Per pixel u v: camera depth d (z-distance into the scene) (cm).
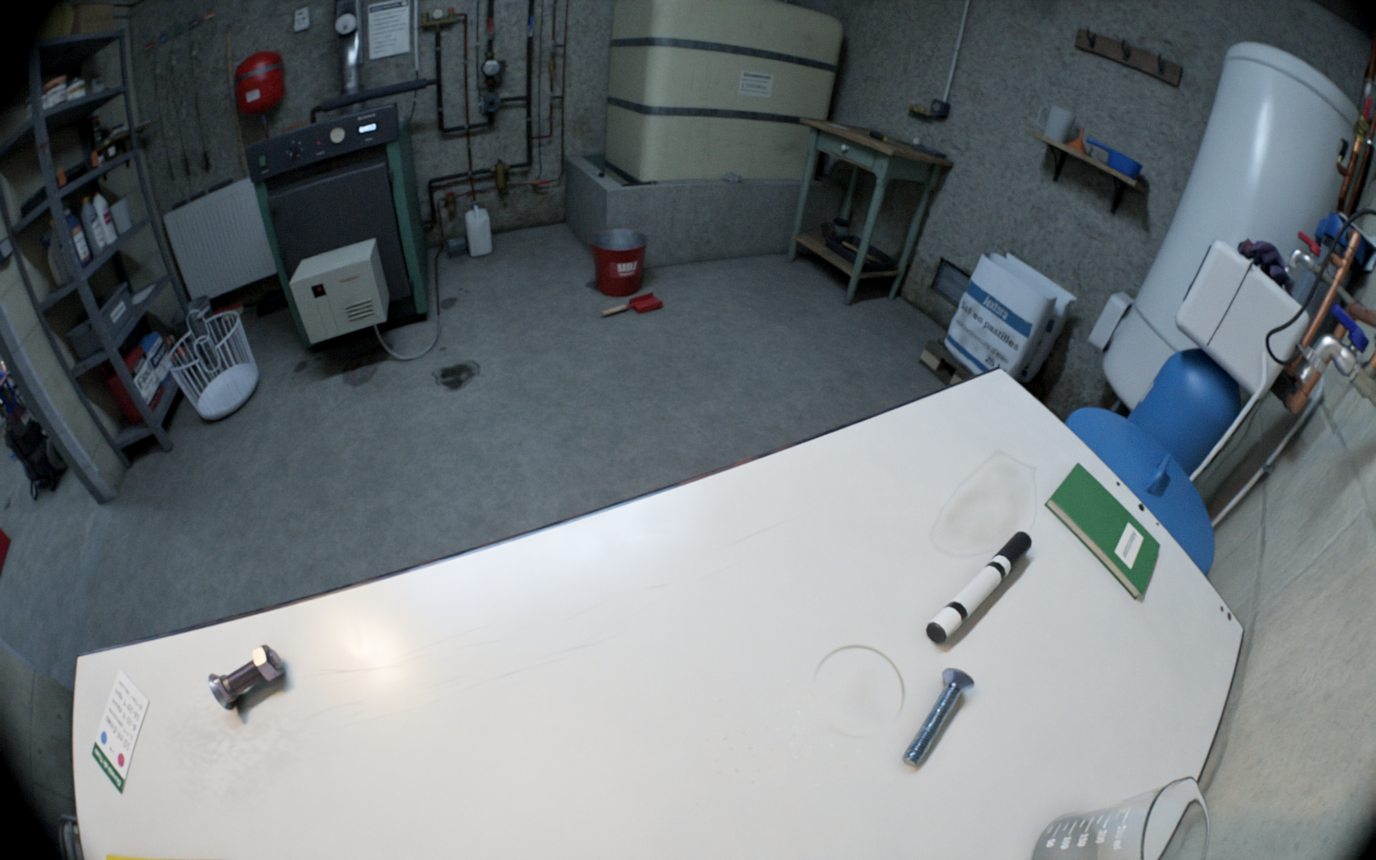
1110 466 51.9
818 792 20.4
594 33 202.4
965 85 166.7
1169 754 18.8
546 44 195.1
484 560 28.8
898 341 214.7
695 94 192.4
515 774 19.4
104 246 65.4
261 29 100.8
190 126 105.6
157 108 83.4
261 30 101.2
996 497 38.1
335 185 122.4
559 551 30.3
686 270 240.9
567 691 23.5
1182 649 25.7
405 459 130.5
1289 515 30.4
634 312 204.5
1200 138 84.3
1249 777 11.2
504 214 255.5
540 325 190.4
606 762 20.8
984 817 18.5
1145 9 75.3
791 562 31.8
